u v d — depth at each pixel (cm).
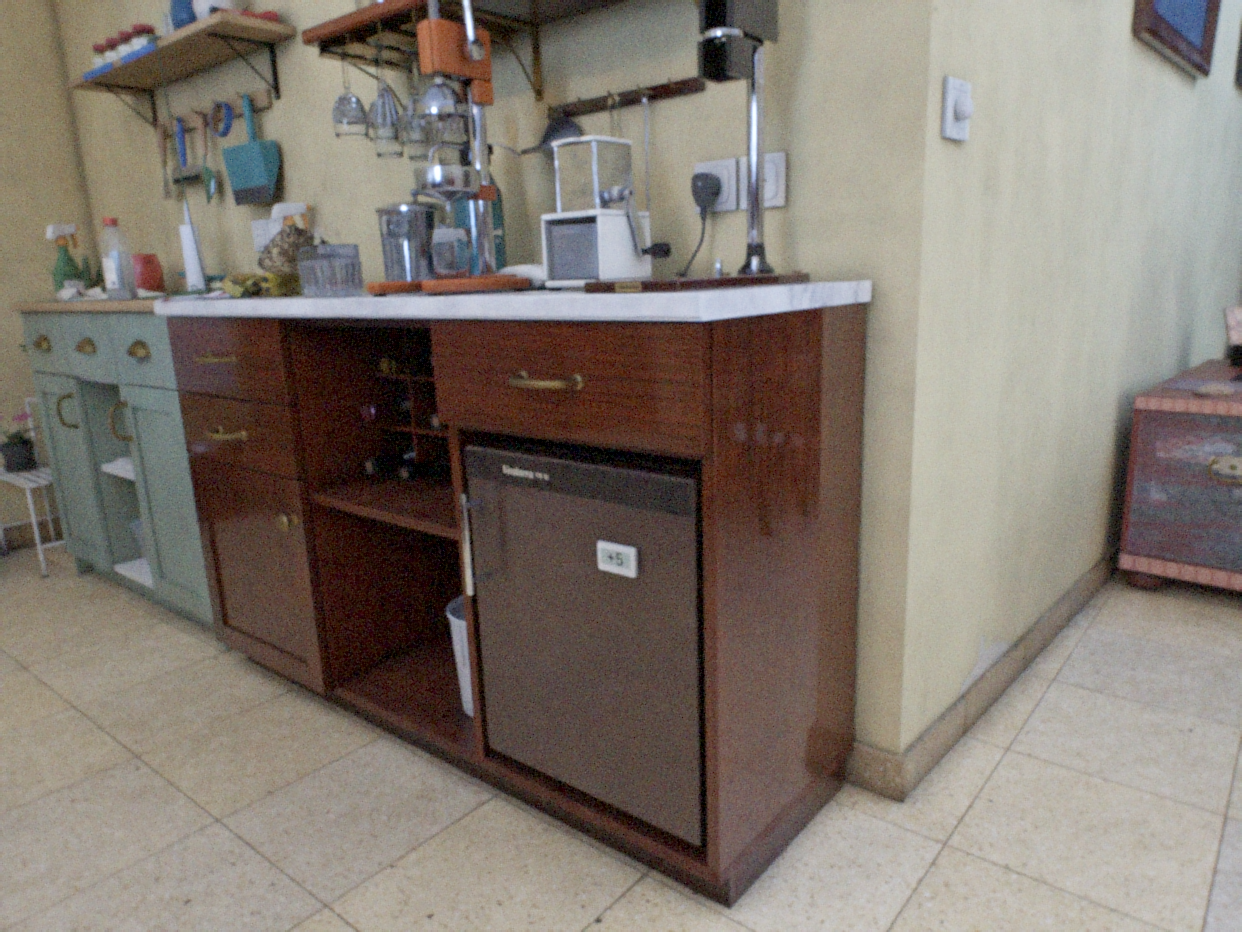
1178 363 275.9
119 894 127.8
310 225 221.1
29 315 247.9
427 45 130.5
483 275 143.4
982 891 122.0
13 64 285.7
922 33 117.7
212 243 255.7
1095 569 223.2
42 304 235.0
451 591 193.8
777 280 115.7
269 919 121.6
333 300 138.9
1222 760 151.2
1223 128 281.5
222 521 187.2
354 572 173.2
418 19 148.1
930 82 118.8
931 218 124.7
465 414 125.8
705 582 106.1
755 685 116.1
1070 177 169.8
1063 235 171.3
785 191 134.8
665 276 153.2
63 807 149.9
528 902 123.1
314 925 120.2
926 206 122.9
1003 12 134.6
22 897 127.9
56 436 256.3
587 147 124.6
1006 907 118.9
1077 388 192.8
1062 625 205.1
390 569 180.0
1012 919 116.7
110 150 287.4
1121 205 200.6
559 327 110.3
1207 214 280.0
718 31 109.6
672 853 119.5
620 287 103.8
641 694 117.2
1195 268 276.7
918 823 137.3
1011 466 165.7
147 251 284.8
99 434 242.4
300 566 167.0
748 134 120.4
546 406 114.7
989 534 161.3
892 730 142.2
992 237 143.2
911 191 122.9
